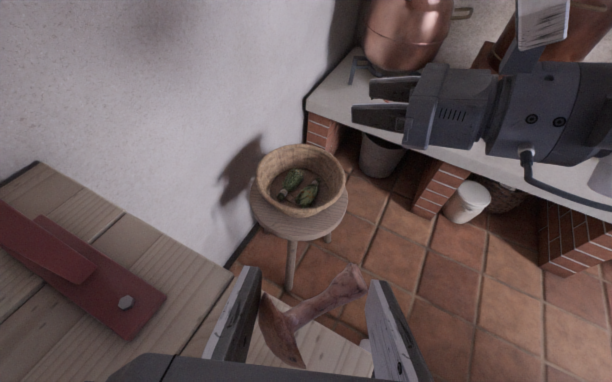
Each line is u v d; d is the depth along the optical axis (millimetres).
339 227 1326
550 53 833
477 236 1336
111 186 530
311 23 992
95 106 442
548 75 221
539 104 219
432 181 1197
